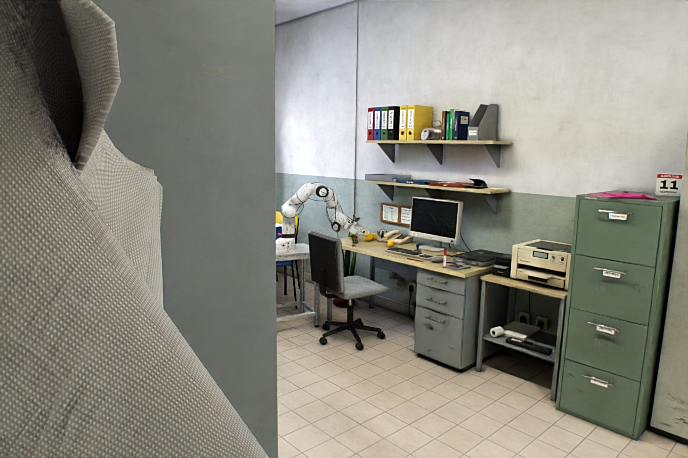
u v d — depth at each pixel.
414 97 4.336
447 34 4.015
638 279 2.542
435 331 3.534
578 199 2.741
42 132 0.159
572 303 2.821
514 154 3.679
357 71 4.833
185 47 0.643
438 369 3.498
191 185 0.674
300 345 3.894
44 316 0.155
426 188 4.064
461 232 4.103
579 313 2.795
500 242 3.839
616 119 3.119
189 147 0.665
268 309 0.789
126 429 0.167
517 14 3.547
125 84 0.599
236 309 0.749
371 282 4.052
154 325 0.175
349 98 4.954
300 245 4.427
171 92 0.639
